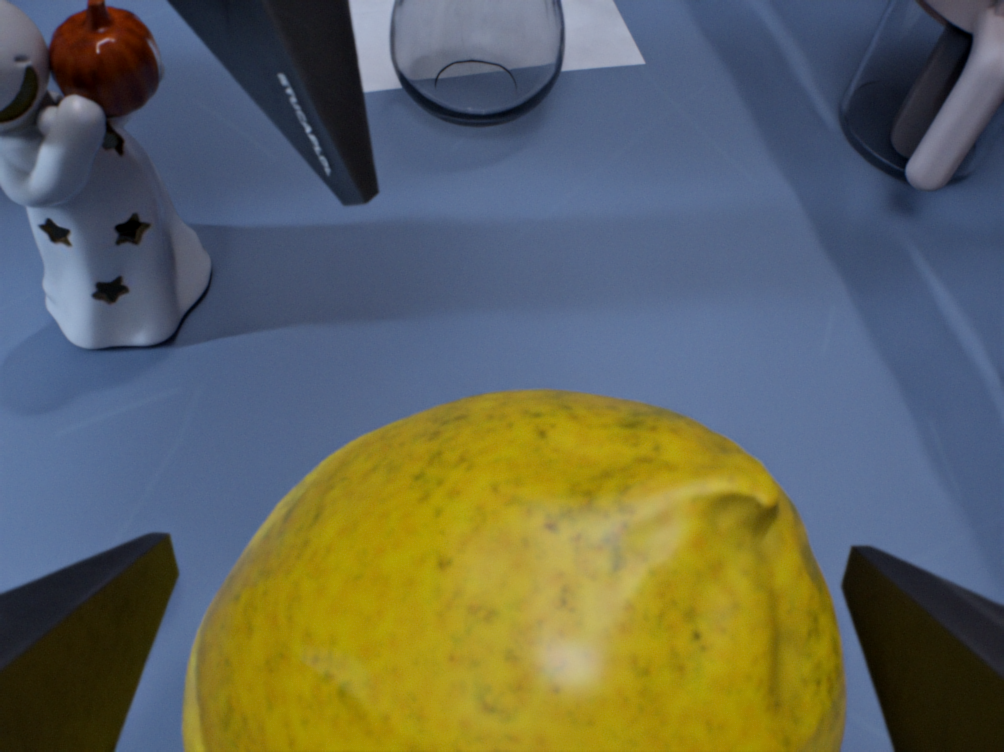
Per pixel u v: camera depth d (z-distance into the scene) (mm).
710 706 63
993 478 331
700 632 65
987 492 328
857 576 86
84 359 332
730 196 405
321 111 88
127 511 300
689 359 352
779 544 72
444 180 397
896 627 76
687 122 431
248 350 340
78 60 238
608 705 61
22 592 70
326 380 335
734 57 465
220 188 386
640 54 459
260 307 352
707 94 445
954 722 64
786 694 70
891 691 76
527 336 353
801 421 340
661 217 394
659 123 429
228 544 297
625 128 425
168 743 259
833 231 398
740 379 349
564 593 64
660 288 371
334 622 69
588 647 62
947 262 393
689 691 63
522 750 60
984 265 394
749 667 65
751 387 347
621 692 61
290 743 69
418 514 71
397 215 383
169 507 302
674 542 66
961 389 354
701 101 441
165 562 87
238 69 93
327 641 69
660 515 67
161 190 313
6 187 258
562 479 70
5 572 284
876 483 327
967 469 333
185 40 443
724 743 64
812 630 73
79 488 303
